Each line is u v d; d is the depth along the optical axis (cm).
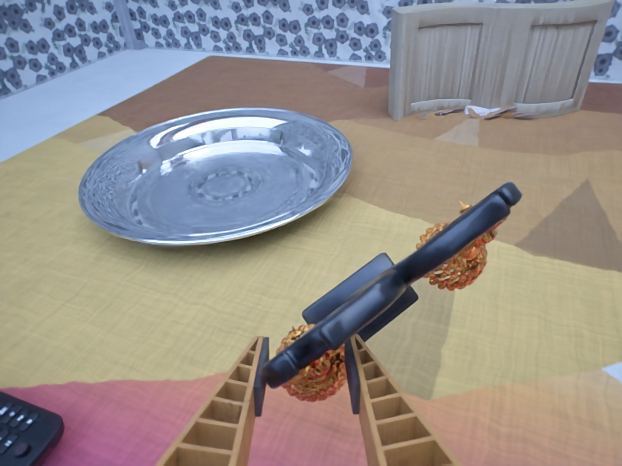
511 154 54.8
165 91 78.9
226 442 11.2
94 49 95.6
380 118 65.2
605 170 50.5
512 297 35.9
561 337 32.5
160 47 102.5
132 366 32.1
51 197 51.6
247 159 56.6
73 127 67.8
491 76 60.9
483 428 27.3
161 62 93.9
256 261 40.9
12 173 56.7
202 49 98.7
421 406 28.7
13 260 42.5
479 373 30.4
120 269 40.8
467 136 59.1
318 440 27.2
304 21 86.7
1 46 78.2
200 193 50.5
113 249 43.2
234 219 46.2
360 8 81.4
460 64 61.5
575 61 59.1
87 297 38.0
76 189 52.8
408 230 43.5
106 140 63.5
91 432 28.2
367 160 55.2
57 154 60.6
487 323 33.9
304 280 38.6
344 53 87.5
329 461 26.1
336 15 83.8
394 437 11.4
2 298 38.4
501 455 25.9
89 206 43.5
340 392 29.7
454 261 17.6
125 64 94.0
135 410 29.3
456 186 49.5
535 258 39.5
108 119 69.7
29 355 33.3
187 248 42.8
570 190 47.9
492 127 60.5
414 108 64.1
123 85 83.0
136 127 66.7
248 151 58.4
